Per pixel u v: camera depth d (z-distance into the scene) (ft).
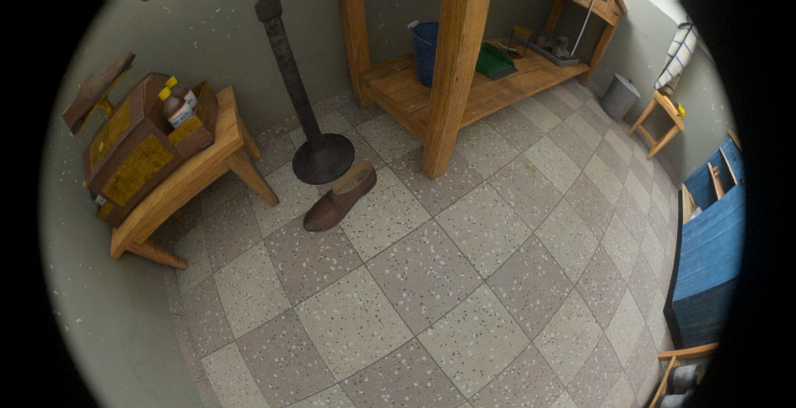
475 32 0.992
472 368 1.529
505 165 2.520
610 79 3.116
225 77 1.687
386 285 1.917
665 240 1.840
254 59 1.762
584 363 1.358
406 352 1.635
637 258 1.804
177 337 1.331
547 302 1.744
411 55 2.702
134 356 0.647
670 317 1.136
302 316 1.780
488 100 2.179
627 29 1.780
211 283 1.879
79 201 0.547
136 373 0.552
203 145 1.253
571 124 2.987
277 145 2.761
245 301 1.816
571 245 1.999
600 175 2.463
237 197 2.390
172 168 1.169
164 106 0.875
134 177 0.919
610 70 2.963
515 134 2.780
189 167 1.224
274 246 2.096
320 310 1.811
